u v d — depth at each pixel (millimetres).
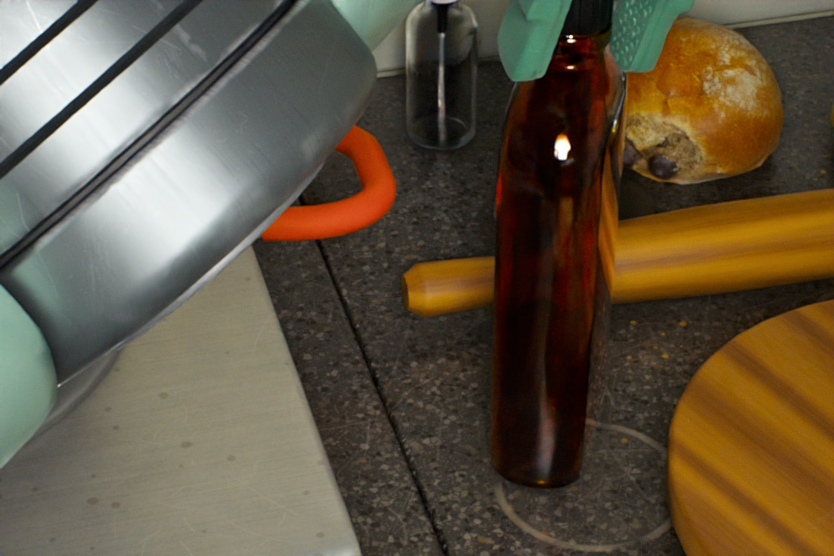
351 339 893
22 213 331
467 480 815
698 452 765
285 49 345
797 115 1051
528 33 696
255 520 652
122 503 659
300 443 684
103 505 658
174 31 332
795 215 902
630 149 994
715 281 898
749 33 1124
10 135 327
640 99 981
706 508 739
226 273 765
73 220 331
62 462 676
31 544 643
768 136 989
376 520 795
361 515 798
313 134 343
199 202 332
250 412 697
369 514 798
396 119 1047
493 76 1084
